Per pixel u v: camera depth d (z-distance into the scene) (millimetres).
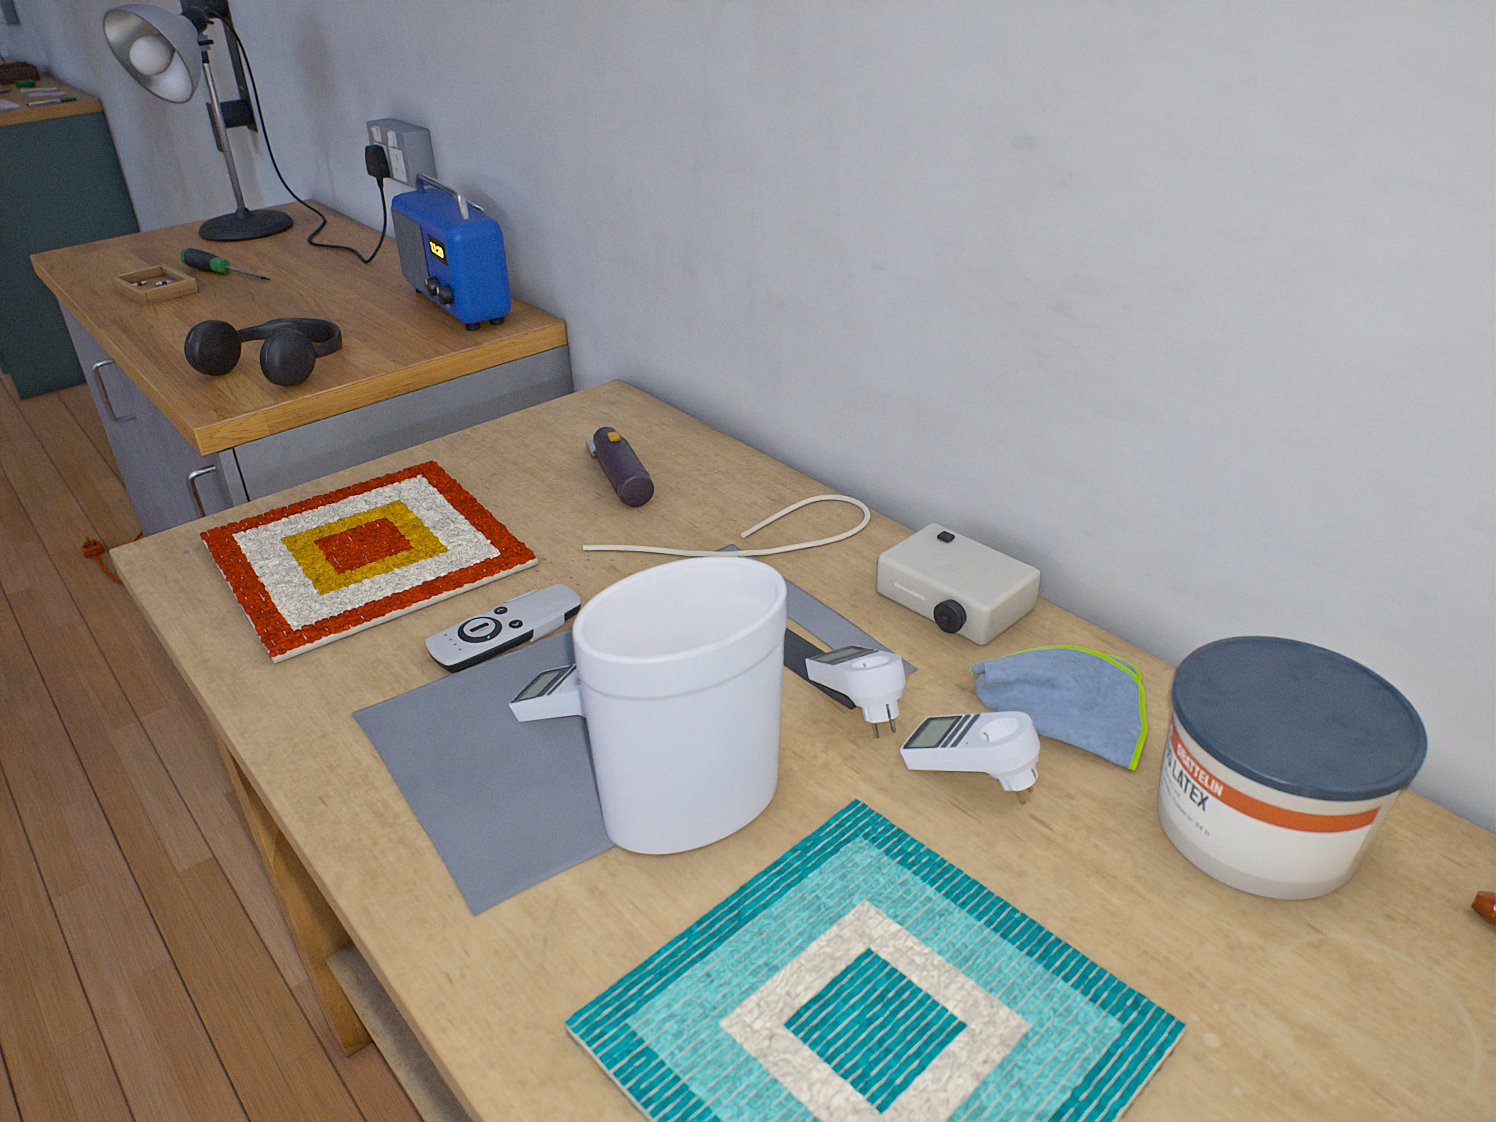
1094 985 669
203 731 2176
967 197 959
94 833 1943
